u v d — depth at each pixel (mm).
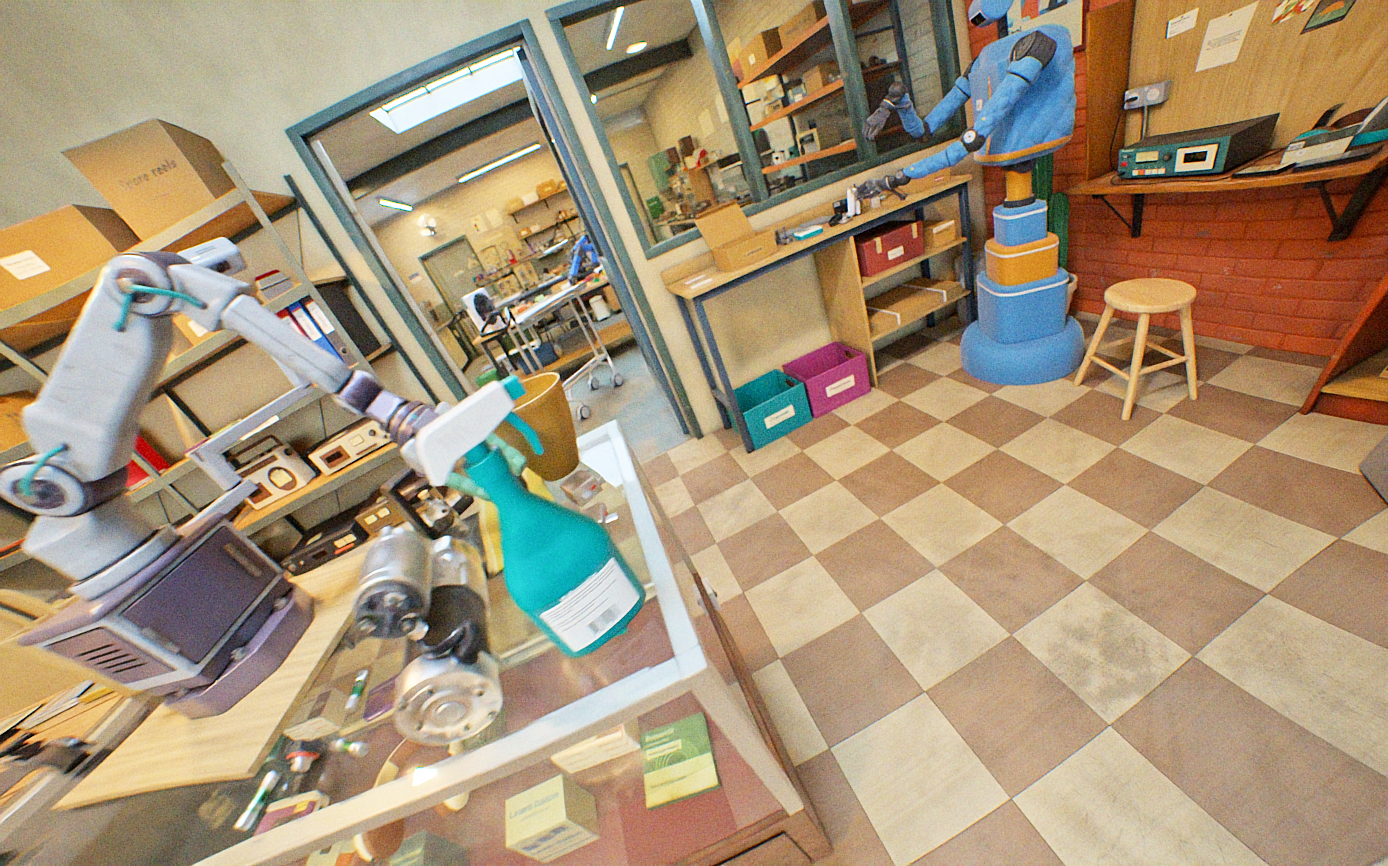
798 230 2044
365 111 1534
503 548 356
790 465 2067
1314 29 1077
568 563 371
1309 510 964
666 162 7409
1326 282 1243
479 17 1479
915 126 1811
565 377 4743
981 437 1736
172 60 1255
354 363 1594
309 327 1492
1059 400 1723
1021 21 1727
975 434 1764
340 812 366
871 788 930
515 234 7615
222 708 496
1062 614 1066
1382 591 793
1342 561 855
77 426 396
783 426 2259
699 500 2102
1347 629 766
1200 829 642
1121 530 1172
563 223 7788
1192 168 1250
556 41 1589
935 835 806
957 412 1923
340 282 1733
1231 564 954
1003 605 1158
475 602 457
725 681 827
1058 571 1165
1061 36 1221
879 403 2212
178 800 669
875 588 1373
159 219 1197
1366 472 961
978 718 959
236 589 551
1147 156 1369
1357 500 938
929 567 1357
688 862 593
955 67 2045
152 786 430
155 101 1284
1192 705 780
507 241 7626
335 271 1709
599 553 389
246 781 786
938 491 1598
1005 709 949
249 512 1860
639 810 678
